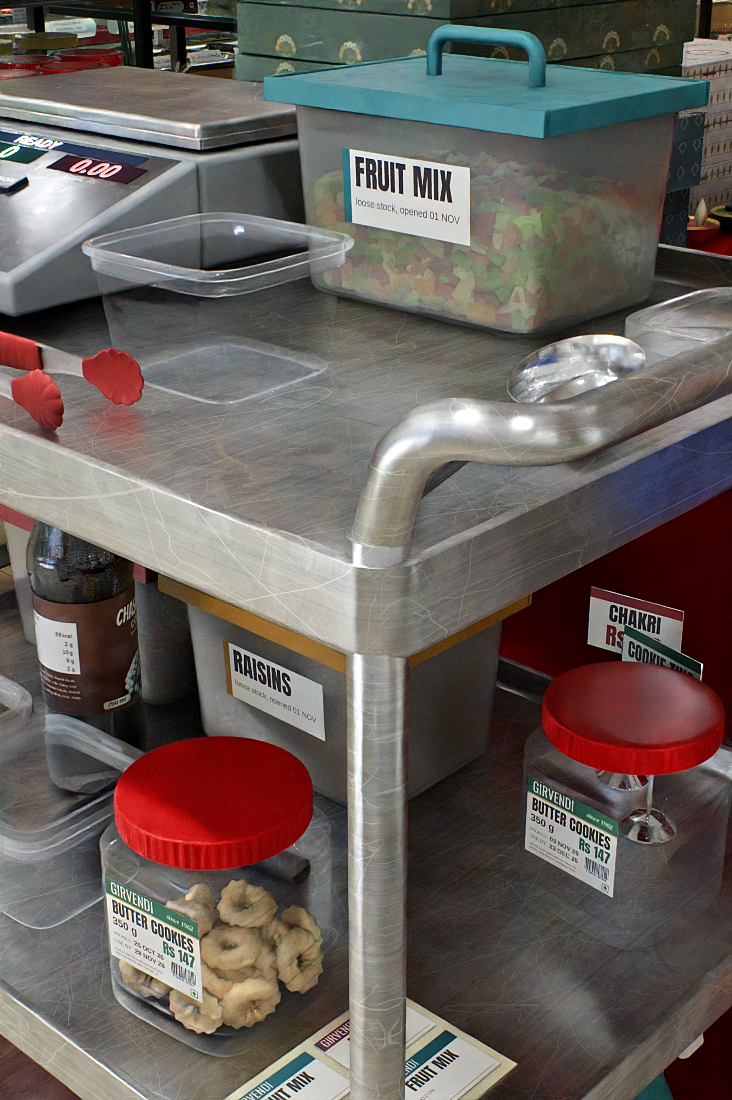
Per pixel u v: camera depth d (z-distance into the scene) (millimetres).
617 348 777
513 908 996
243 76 1495
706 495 729
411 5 1339
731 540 1183
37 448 695
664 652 1016
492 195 921
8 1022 900
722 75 1812
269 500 689
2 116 1150
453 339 916
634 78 959
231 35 5615
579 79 955
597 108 862
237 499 690
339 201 974
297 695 1087
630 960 949
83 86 1158
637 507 685
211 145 1002
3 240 952
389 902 635
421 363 873
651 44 1532
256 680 1115
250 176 1021
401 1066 677
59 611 1053
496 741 1183
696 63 1770
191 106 1063
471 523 665
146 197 963
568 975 936
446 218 911
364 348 900
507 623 1357
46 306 930
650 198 961
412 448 543
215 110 1046
